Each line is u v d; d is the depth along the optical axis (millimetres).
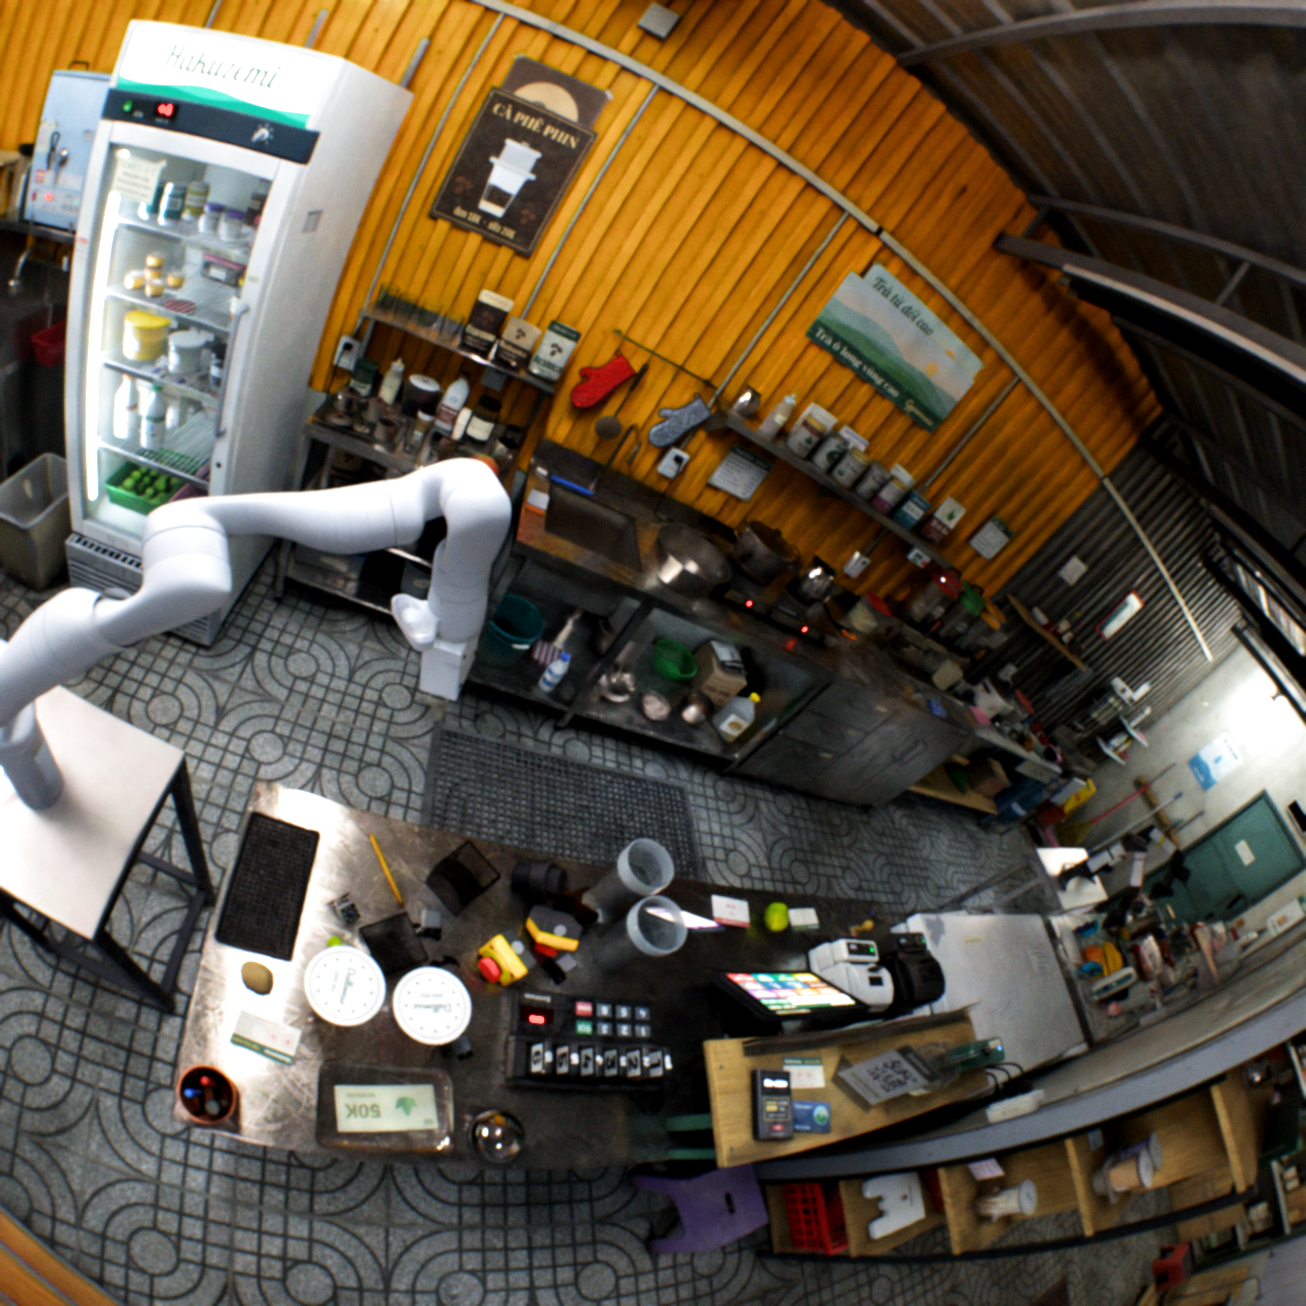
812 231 1688
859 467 2130
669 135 1461
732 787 2815
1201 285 1094
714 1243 1028
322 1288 706
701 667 2883
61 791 632
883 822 3297
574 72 1279
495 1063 701
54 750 663
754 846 2606
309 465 2170
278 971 631
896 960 1112
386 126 1131
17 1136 521
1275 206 547
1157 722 4239
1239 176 572
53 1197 479
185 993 1072
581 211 1606
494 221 1610
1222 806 3379
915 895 2965
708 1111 786
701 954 1019
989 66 964
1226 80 382
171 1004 993
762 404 2170
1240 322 795
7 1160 458
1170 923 3460
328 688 1994
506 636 2158
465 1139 597
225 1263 630
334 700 1976
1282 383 689
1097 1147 751
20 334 1050
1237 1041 502
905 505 2330
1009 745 3160
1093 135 910
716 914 1088
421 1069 635
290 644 2017
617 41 1215
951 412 2219
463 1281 881
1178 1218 435
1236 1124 484
